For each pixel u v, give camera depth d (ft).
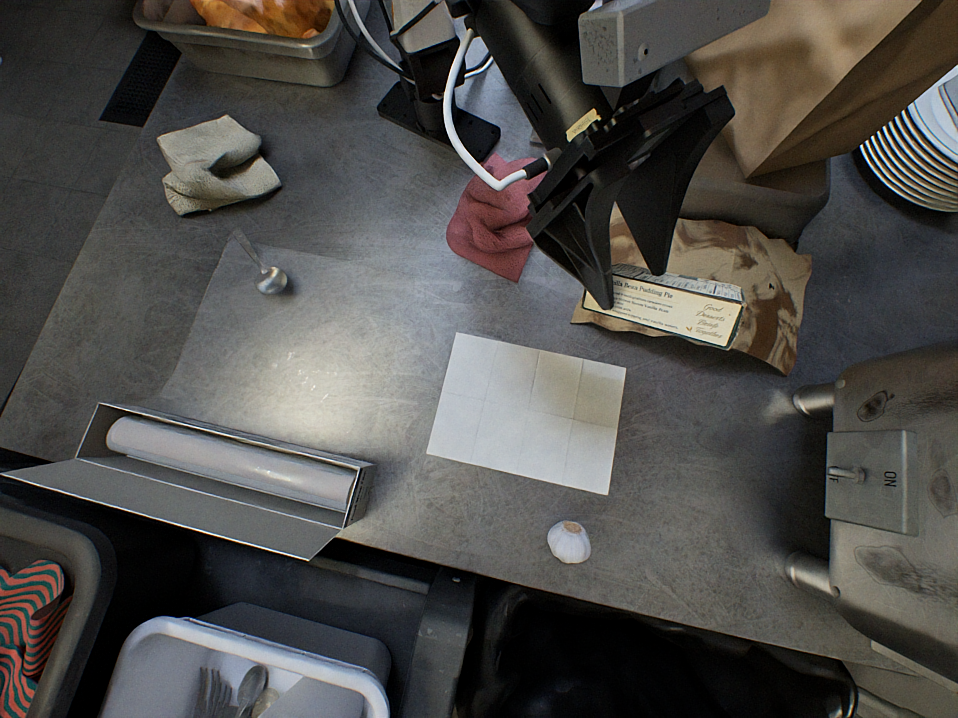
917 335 1.737
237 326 1.803
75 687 0.981
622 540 1.562
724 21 0.532
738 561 1.536
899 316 1.759
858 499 1.160
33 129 5.360
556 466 1.631
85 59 5.642
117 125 5.340
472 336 1.769
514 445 1.654
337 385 1.729
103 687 1.170
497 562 1.552
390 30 1.586
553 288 1.819
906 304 1.772
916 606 0.974
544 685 2.218
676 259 1.681
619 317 0.974
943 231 1.856
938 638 0.913
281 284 1.789
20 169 5.204
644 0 0.464
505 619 1.802
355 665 1.193
